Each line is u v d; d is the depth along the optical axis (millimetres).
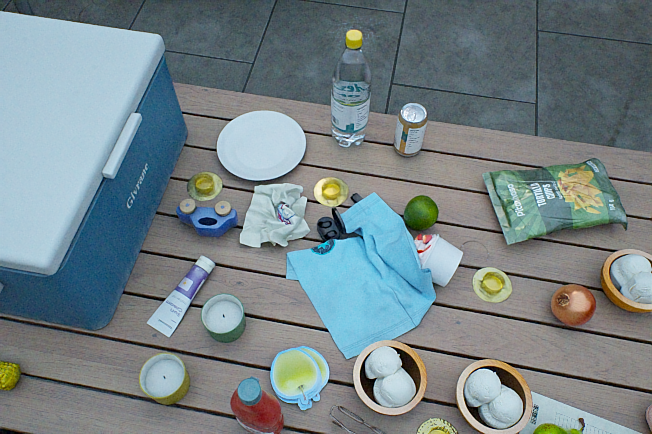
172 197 1271
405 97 2427
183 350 1092
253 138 1352
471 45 2589
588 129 2338
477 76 2490
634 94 2437
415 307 1117
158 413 1031
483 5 2731
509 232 1192
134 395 1051
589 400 1046
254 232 1218
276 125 1369
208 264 1149
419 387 1003
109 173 979
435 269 1104
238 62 2530
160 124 1191
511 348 1095
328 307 1132
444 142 1355
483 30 2640
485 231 1230
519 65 2524
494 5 2731
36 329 1112
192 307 1136
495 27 2651
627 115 2376
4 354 1086
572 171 1235
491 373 982
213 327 1073
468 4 2734
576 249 1207
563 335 1109
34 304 1037
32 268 883
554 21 2673
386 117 1395
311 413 1031
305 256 1179
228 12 2699
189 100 1421
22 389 1053
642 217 1253
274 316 1127
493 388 967
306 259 1179
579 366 1078
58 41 1117
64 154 975
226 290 1155
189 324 1118
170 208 1256
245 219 1226
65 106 1031
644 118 2368
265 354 1087
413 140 1272
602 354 1090
